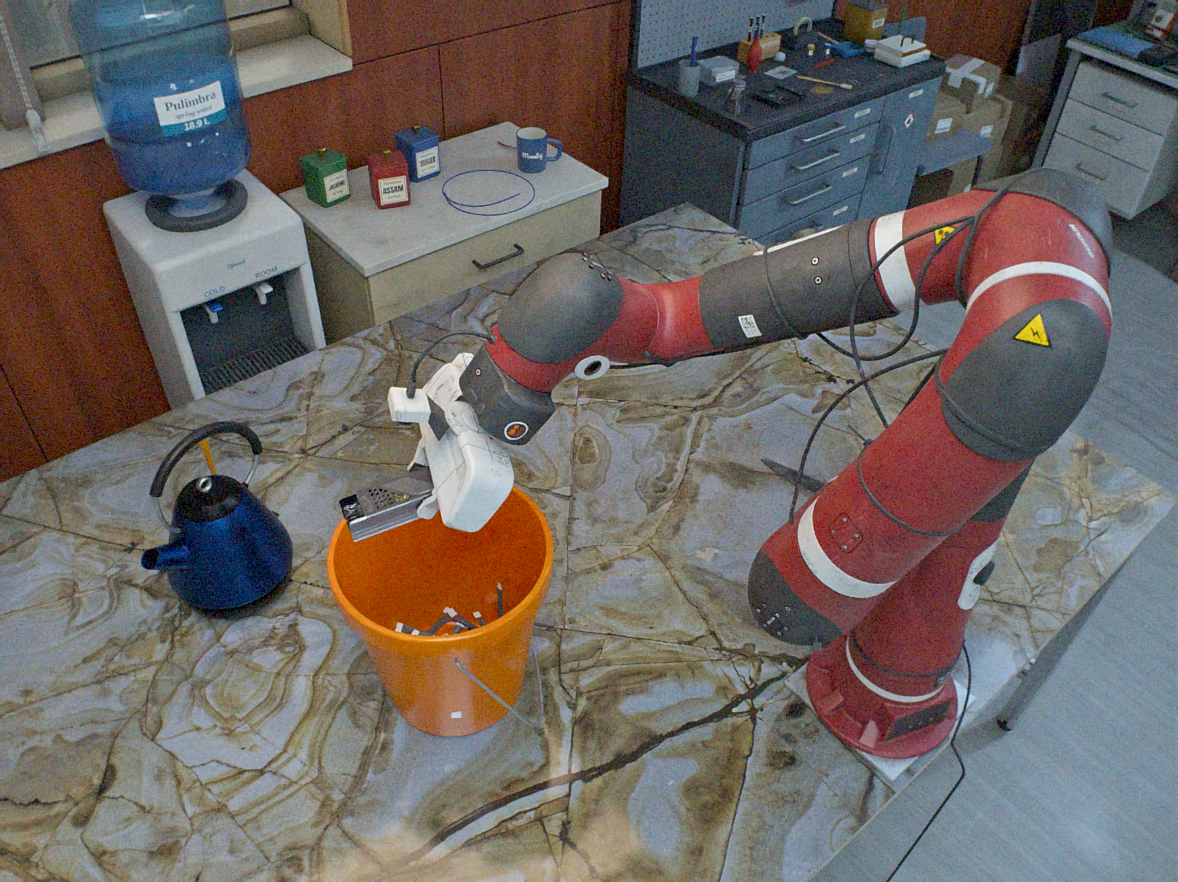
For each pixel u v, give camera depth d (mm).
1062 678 2166
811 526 839
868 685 1147
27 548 1380
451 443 932
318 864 1050
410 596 1246
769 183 2557
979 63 3563
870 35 2878
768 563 921
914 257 762
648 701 1228
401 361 1748
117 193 1909
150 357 2180
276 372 1714
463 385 898
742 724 1206
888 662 1104
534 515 1107
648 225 2154
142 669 1233
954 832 1879
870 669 1131
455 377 969
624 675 1257
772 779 1149
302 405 1647
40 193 1801
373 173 2024
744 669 1269
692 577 1387
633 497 1506
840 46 2854
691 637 1307
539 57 2441
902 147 2930
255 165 2085
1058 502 1526
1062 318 601
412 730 1185
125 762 1131
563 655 1278
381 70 2158
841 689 1198
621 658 1277
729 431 1631
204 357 1955
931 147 3229
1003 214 696
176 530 1199
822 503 828
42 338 1972
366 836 1078
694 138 2531
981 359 635
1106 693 2136
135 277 1827
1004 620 1341
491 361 874
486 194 2153
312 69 2021
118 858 1040
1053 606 1362
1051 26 4193
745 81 2621
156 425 1596
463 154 2305
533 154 2195
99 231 1928
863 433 1639
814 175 2683
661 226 2153
